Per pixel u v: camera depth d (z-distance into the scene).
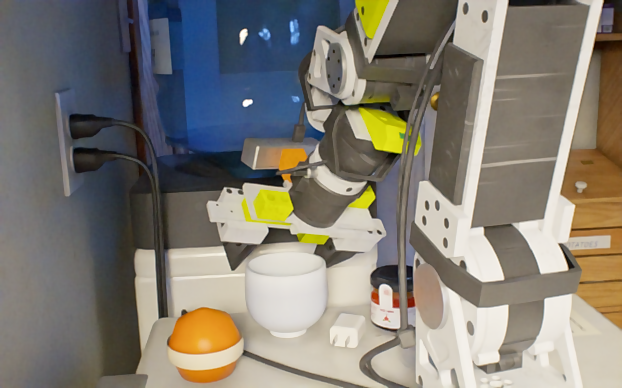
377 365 0.653
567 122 0.385
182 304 0.886
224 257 0.877
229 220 0.648
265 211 0.631
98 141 0.939
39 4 0.705
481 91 0.361
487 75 0.356
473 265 0.393
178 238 0.866
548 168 0.397
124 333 1.050
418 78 0.527
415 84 0.541
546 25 0.355
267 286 0.686
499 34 0.348
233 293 0.888
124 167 1.114
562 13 0.355
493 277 0.391
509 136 0.379
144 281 0.876
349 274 0.894
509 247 0.404
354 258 0.890
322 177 0.628
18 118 0.626
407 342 0.454
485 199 0.393
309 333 0.730
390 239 2.245
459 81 0.372
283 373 0.644
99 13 0.985
